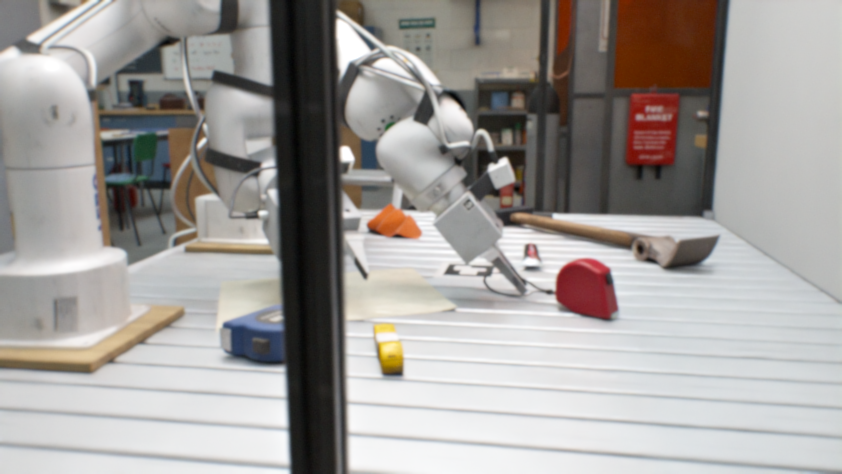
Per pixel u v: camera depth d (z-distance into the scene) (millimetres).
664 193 2651
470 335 717
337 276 255
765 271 983
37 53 716
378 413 539
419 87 806
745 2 1236
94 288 669
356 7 7183
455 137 802
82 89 666
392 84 836
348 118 865
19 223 656
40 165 643
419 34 7532
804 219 945
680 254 976
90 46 778
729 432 508
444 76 7589
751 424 521
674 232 1273
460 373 618
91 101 693
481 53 7493
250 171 828
